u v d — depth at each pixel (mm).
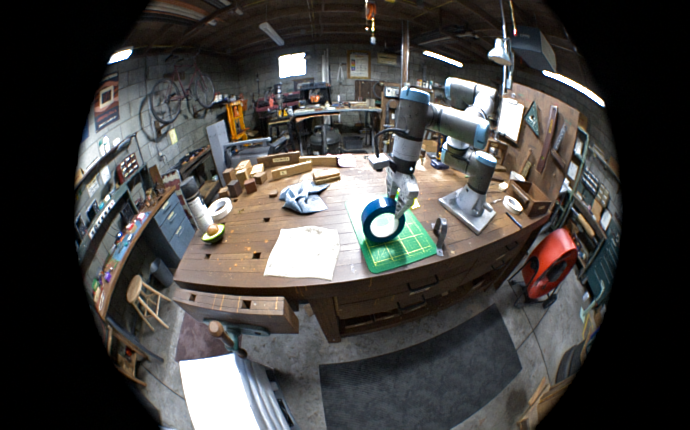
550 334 475
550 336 460
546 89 1069
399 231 462
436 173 827
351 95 4208
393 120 2853
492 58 530
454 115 287
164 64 796
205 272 375
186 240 1314
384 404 611
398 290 592
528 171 722
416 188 343
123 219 574
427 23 1691
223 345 808
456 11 1052
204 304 300
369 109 2593
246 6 909
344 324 922
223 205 628
